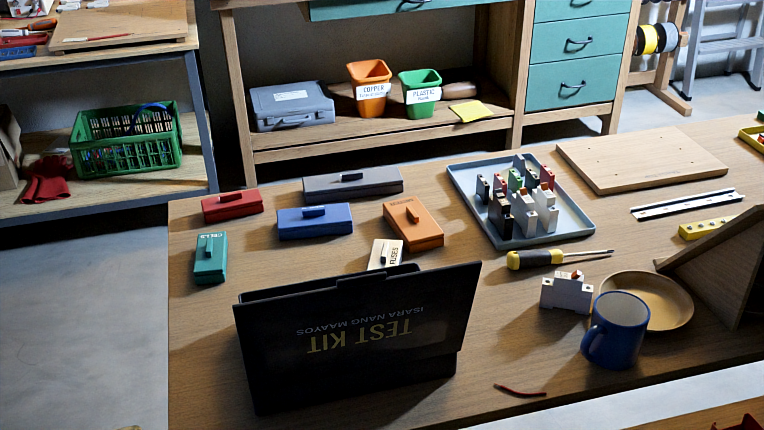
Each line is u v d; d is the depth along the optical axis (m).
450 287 0.869
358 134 2.979
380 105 3.051
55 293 2.534
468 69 3.498
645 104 3.682
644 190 1.448
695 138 1.625
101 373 2.208
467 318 0.937
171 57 2.428
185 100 3.283
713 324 1.120
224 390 1.032
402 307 0.876
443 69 3.505
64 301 2.497
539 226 1.347
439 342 0.968
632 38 3.050
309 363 0.923
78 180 2.796
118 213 2.954
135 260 2.684
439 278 0.847
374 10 2.698
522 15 2.876
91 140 2.712
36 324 2.401
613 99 3.215
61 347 2.307
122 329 2.371
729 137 1.625
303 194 1.467
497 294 1.192
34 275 2.623
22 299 2.511
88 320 2.412
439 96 3.005
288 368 0.919
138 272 2.623
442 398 1.009
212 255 1.252
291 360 0.906
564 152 1.555
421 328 0.926
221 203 1.392
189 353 1.096
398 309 0.877
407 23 3.345
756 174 1.489
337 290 0.814
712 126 1.671
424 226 1.310
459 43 3.468
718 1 3.468
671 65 3.641
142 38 2.372
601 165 1.504
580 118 3.568
